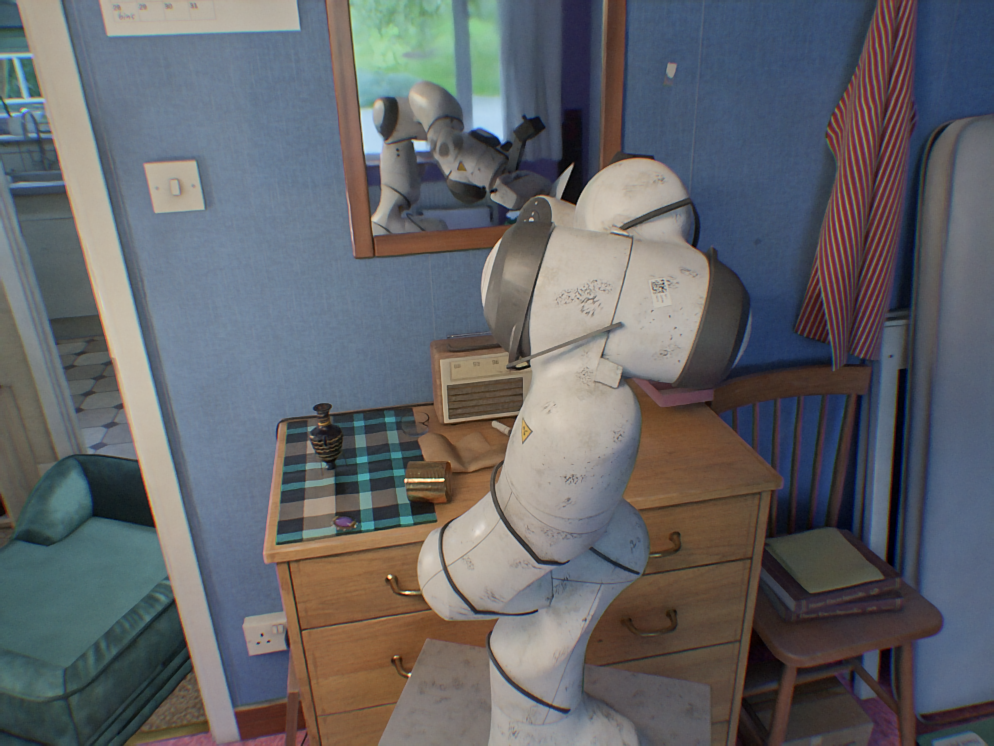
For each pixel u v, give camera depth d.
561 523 0.643
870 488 1.757
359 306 1.472
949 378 1.596
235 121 1.296
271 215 1.370
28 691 1.688
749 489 1.246
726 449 1.343
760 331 1.677
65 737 1.695
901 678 1.606
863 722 1.684
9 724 1.728
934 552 1.690
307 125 1.321
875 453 1.726
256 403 1.511
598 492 0.608
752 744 1.735
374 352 1.517
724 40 1.403
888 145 1.443
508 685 0.844
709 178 1.508
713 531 1.286
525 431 0.603
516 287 0.580
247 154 1.321
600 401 0.577
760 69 1.439
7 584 2.283
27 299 2.665
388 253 1.420
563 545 0.676
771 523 1.759
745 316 0.576
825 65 1.461
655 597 1.322
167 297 1.393
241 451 1.547
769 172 1.528
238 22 1.231
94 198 1.288
